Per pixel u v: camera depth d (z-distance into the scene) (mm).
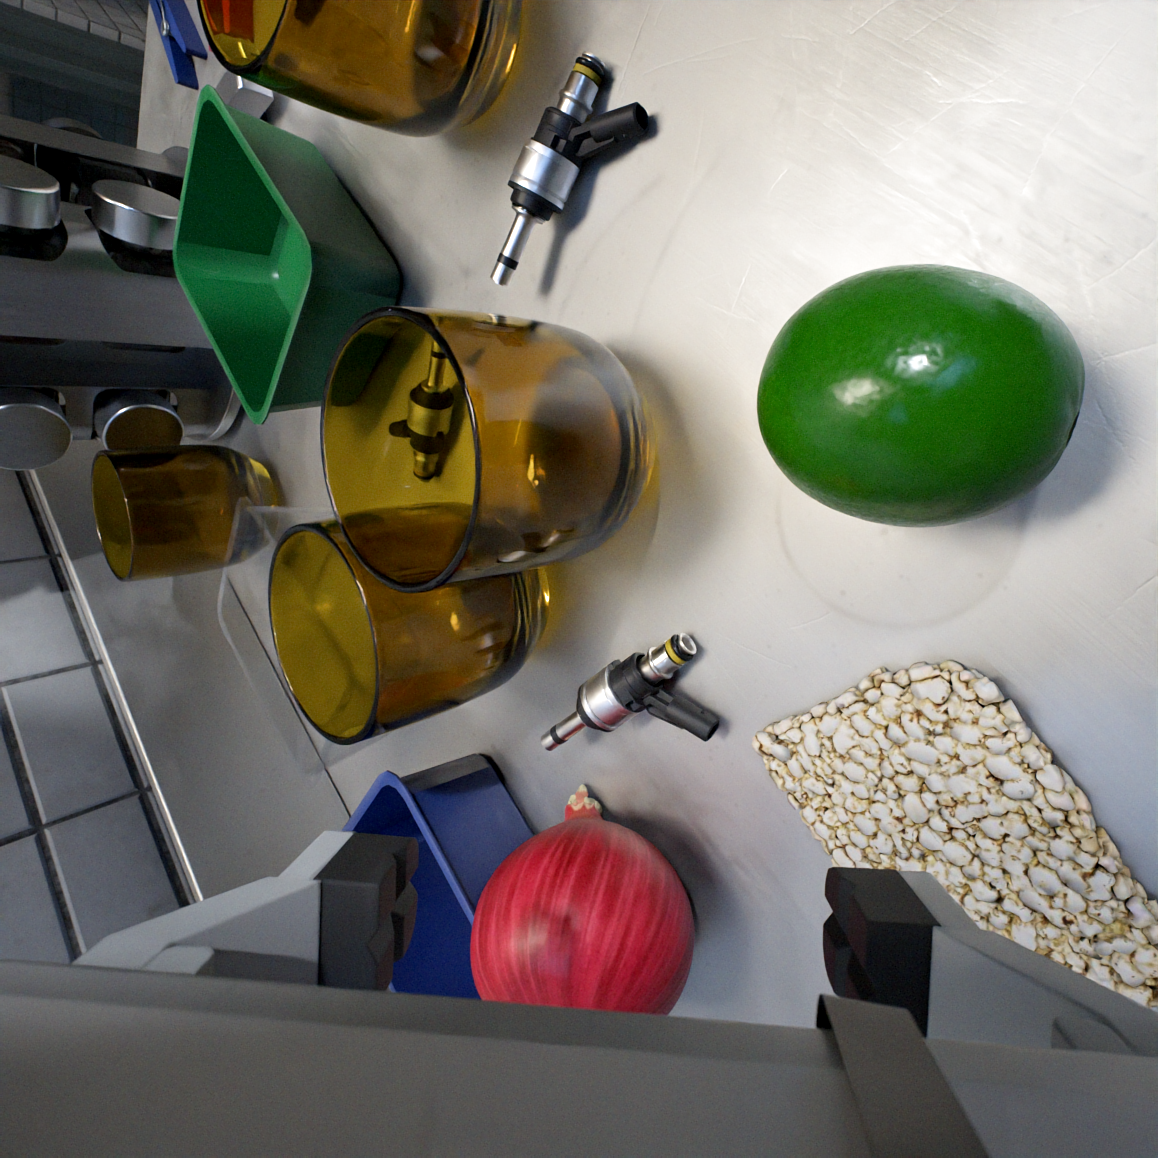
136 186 366
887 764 178
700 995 246
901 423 118
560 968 193
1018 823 159
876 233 168
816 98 173
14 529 483
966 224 155
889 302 123
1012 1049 54
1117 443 143
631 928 199
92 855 371
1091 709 153
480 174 260
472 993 316
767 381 140
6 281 324
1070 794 155
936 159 157
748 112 186
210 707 428
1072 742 156
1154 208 134
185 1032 52
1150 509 141
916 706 171
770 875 218
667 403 218
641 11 203
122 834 385
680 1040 53
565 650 267
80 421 403
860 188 169
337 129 320
